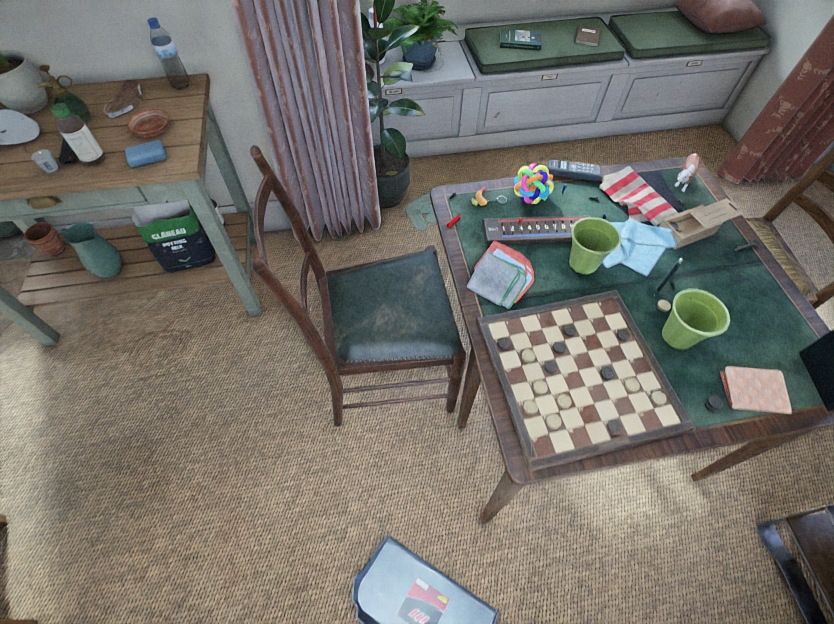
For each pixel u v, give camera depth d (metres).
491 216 1.330
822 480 1.652
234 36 1.538
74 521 1.547
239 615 1.413
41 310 1.990
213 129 1.696
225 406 1.770
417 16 2.061
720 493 1.624
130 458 1.660
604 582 1.473
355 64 1.561
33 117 1.452
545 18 2.516
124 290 1.801
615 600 1.447
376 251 2.192
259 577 1.468
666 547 1.530
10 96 1.385
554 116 2.506
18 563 1.479
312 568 1.483
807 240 2.266
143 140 1.400
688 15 2.360
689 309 1.098
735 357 1.095
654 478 1.648
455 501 1.597
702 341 1.117
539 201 1.365
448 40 2.380
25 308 1.751
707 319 1.076
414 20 2.086
